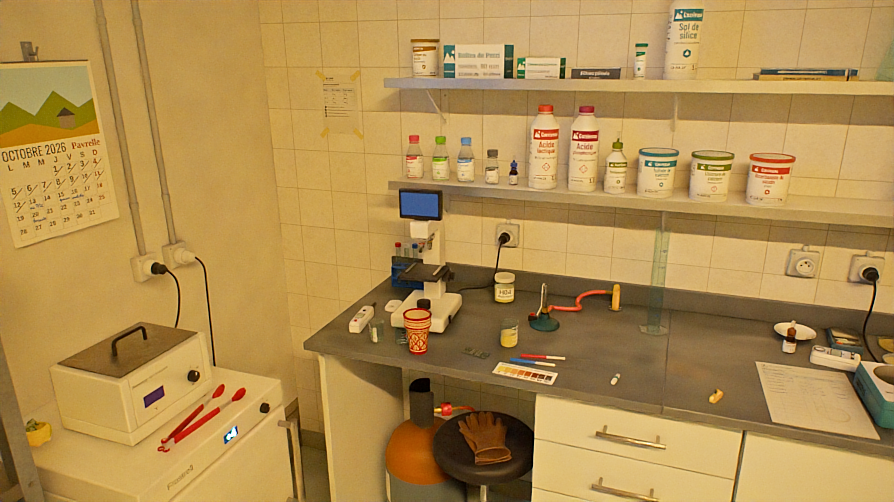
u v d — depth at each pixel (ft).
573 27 6.087
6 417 3.593
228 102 6.943
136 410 4.577
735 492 5.005
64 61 5.013
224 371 5.703
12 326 4.901
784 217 5.269
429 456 6.930
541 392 5.135
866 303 5.911
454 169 6.993
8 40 4.643
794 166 5.773
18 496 3.716
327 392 6.250
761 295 6.230
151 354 4.786
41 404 5.203
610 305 6.589
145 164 5.955
